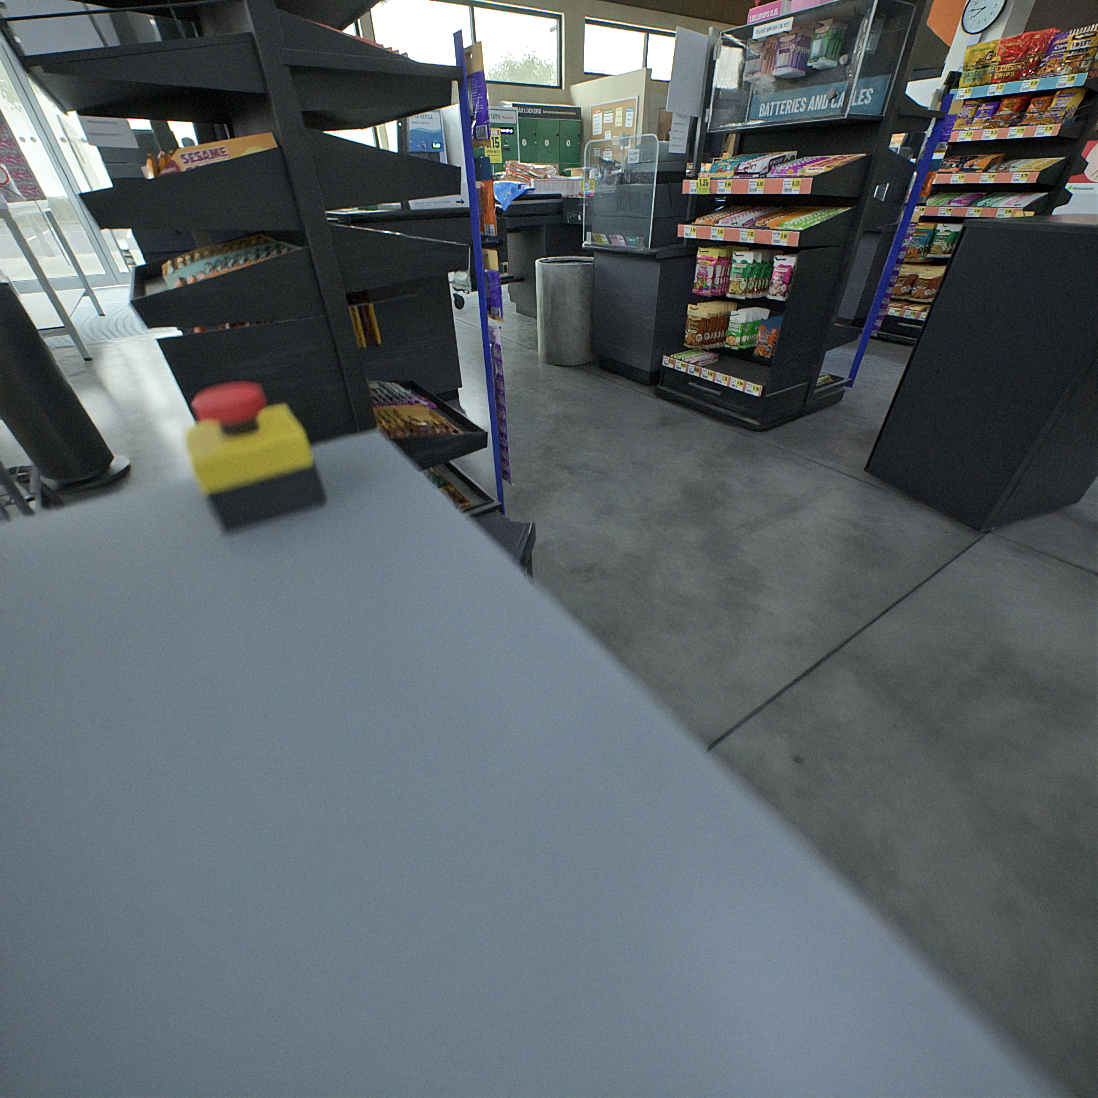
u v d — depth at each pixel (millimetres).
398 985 143
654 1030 134
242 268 968
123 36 1180
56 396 1825
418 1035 134
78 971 147
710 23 8750
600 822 178
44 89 841
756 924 153
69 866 169
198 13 1156
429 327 2420
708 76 2057
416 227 1704
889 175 1936
